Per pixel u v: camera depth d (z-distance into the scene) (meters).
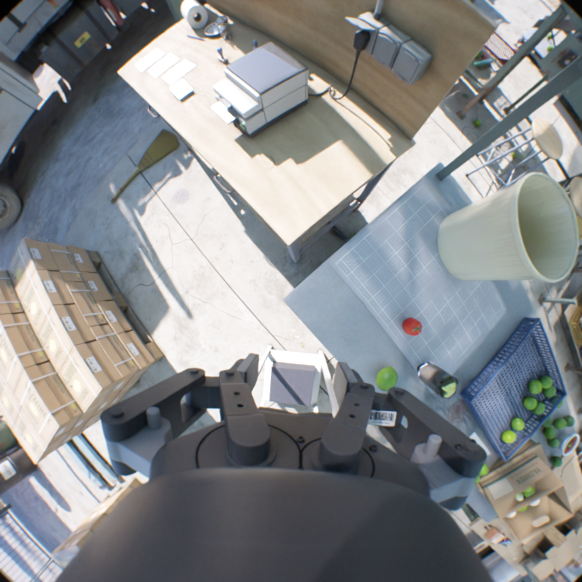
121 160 1.449
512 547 0.722
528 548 0.701
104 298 1.284
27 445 0.736
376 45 0.353
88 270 1.277
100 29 0.899
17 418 0.726
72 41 0.835
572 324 1.149
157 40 0.608
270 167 0.631
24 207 1.531
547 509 0.469
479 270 0.462
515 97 1.234
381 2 0.266
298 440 0.060
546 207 0.339
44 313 0.852
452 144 1.325
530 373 0.600
